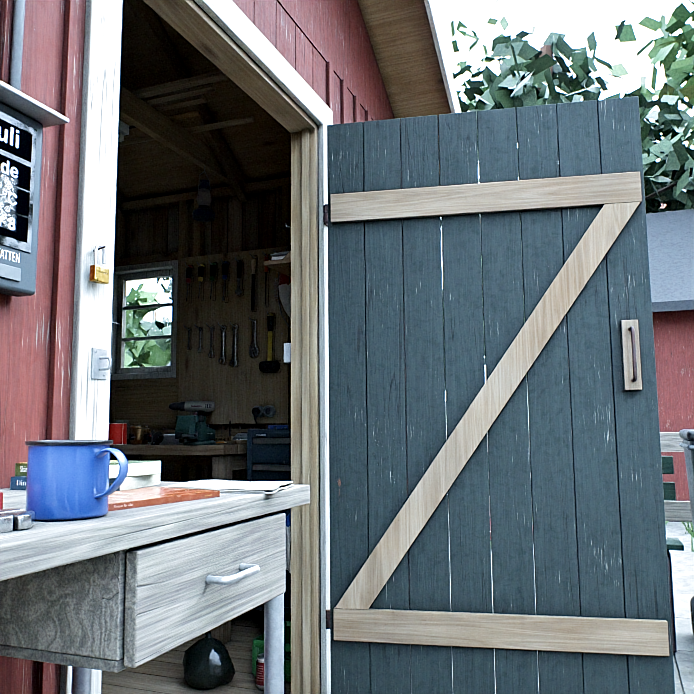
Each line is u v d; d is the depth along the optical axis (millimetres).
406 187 2378
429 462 2256
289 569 2463
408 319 2324
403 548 2221
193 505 832
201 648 2584
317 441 2374
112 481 1036
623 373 2164
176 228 4166
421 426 2275
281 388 3727
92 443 713
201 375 3918
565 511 2159
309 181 2486
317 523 2338
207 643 2595
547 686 2111
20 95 1118
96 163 1374
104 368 1341
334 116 2710
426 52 3180
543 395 2212
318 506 2353
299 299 2451
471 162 2344
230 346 3870
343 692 2225
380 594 2238
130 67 3530
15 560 570
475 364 2264
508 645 2127
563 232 2258
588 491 2152
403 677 2195
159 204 4180
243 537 921
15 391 1196
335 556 2280
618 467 2144
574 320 2220
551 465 2182
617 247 2220
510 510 2191
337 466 2313
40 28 1291
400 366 2311
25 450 1209
